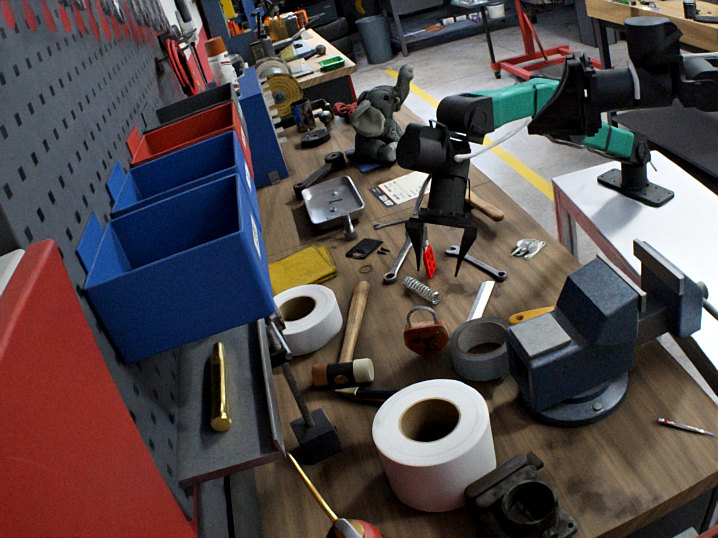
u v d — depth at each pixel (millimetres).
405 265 1310
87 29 716
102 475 266
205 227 631
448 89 5268
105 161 665
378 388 983
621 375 857
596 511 696
